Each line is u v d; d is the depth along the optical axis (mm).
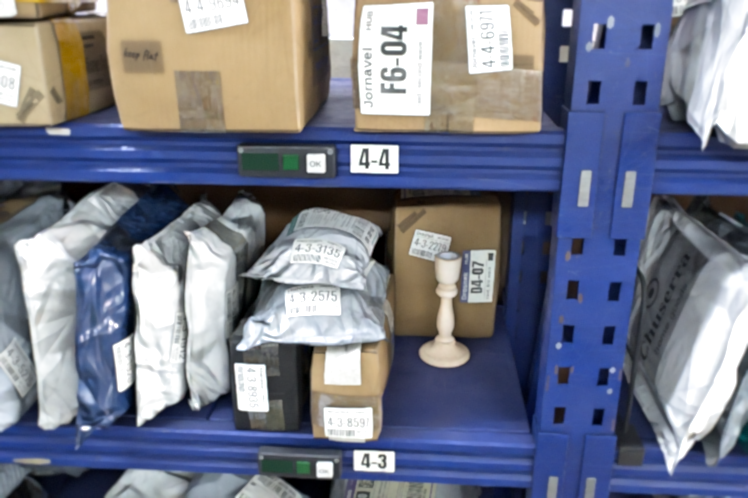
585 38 643
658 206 959
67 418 826
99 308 754
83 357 764
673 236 887
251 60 634
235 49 631
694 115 643
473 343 1027
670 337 821
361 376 771
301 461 807
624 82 654
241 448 830
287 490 995
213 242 807
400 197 1013
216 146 708
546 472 803
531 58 639
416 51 636
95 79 753
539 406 799
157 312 788
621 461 793
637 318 925
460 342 1030
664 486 806
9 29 654
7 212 922
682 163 679
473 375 943
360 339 765
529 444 801
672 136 670
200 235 801
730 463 790
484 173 699
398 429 827
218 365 841
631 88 656
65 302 772
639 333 770
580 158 678
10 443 846
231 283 823
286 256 780
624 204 689
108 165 722
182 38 629
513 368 960
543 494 814
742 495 803
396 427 833
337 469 808
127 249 779
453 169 700
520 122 656
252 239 889
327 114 762
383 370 798
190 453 834
